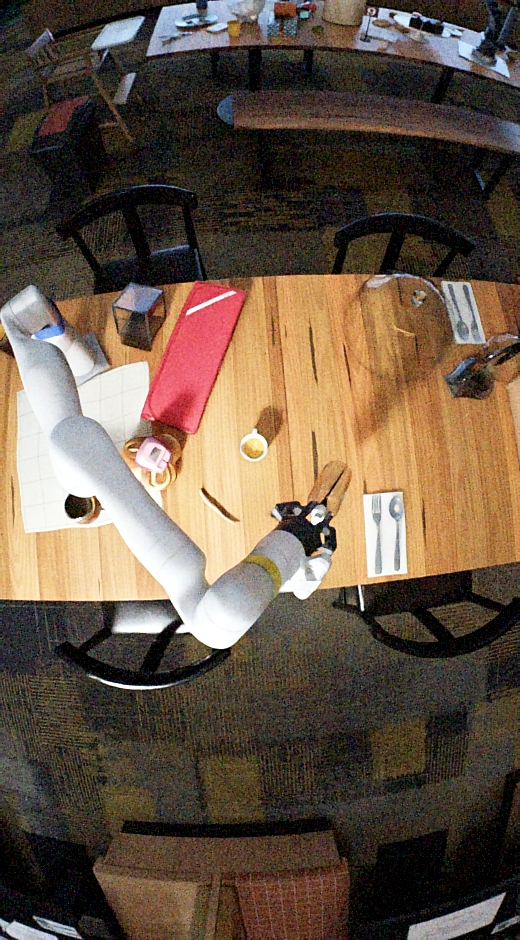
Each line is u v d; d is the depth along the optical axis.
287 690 1.638
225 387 1.020
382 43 1.234
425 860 1.511
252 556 0.552
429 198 1.941
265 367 1.028
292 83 2.055
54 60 1.198
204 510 0.984
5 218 1.888
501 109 2.113
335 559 0.977
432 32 1.157
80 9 1.873
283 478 0.997
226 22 1.258
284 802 1.569
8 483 0.981
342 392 1.025
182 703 1.621
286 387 1.023
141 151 1.949
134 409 1.009
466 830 1.543
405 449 1.011
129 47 2.137
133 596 0.957
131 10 2.122
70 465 0.508
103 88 1.512
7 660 1.617
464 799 1.571
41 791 1.534
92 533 0.972
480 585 1.703
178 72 2.066
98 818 1.528
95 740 1.585
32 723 1.583
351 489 0.997
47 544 0.966
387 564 0.973
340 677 1.648
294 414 1.015
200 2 1.234
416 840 1.532
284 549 0.581
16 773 1.540
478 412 1.028
